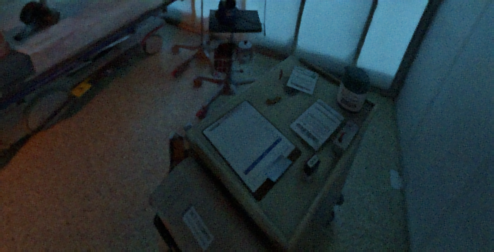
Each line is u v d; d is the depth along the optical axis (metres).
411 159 1.808
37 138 1.812
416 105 1.954
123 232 1.438
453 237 1.183
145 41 2.436
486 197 1.050
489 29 1.321
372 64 2.442
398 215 1.667
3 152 1.714
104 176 1.655
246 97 1.181
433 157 1.530
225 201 0.874
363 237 1.546
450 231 1.214
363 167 1.893
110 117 1.993
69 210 1.495
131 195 1.584
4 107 1.431
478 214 1.069
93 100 2.104
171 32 2.966
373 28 2.300
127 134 1.894
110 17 1.986
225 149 0.963
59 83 1.800
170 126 1.979
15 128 1.602
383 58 2.382
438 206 1.358
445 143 1.441
